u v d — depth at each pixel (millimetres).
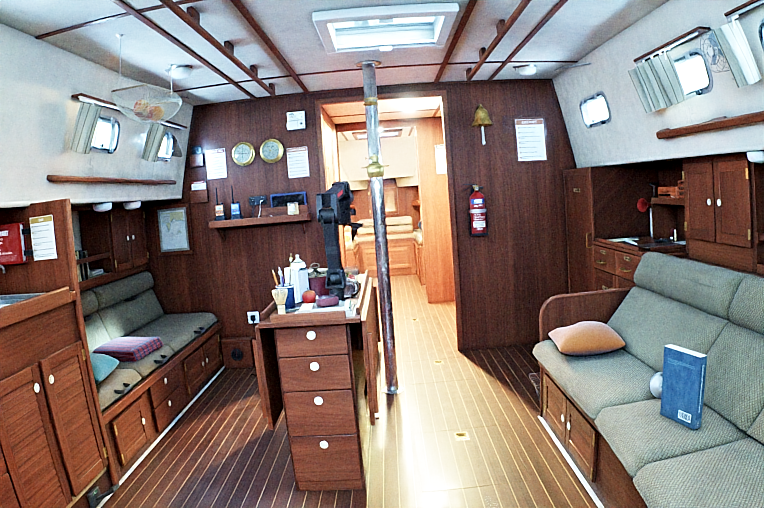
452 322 5025
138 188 3155
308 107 3918
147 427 2564
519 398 3035
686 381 1508
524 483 2084
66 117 2196
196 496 2096
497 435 2581
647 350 2156
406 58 3129
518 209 4008
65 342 1935
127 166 2953
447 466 2312
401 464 2367
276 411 2195
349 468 2134
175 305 4036
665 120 2458
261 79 3299
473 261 4038
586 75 3261
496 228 4019
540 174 3987
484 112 3788
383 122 5805
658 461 1352
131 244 3699
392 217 8461
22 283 2031
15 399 1526
